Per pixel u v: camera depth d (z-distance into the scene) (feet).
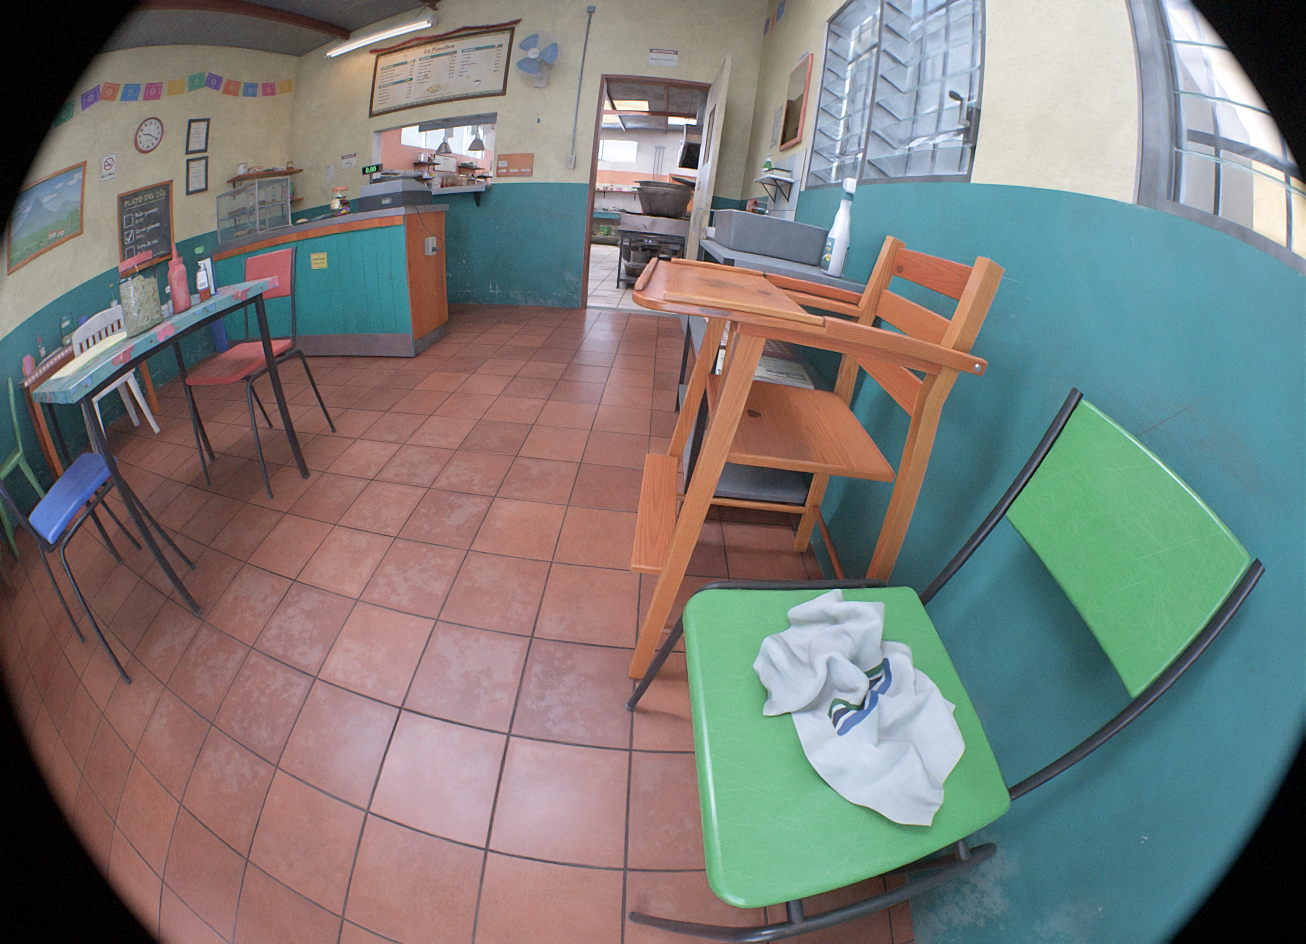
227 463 3.878
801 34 4.545
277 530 3.242
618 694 2.684
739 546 4.136
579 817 1.904
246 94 4.560
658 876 1.633
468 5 6.116
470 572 3.405
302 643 2.378
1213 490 0.547
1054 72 0.854
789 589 1.895
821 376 4.415
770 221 3.634
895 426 2.909
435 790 1.838
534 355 7.952
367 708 2.155
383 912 1.031
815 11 3.802
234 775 1.267
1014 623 1.517
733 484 4.234
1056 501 1.191
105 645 0.974
